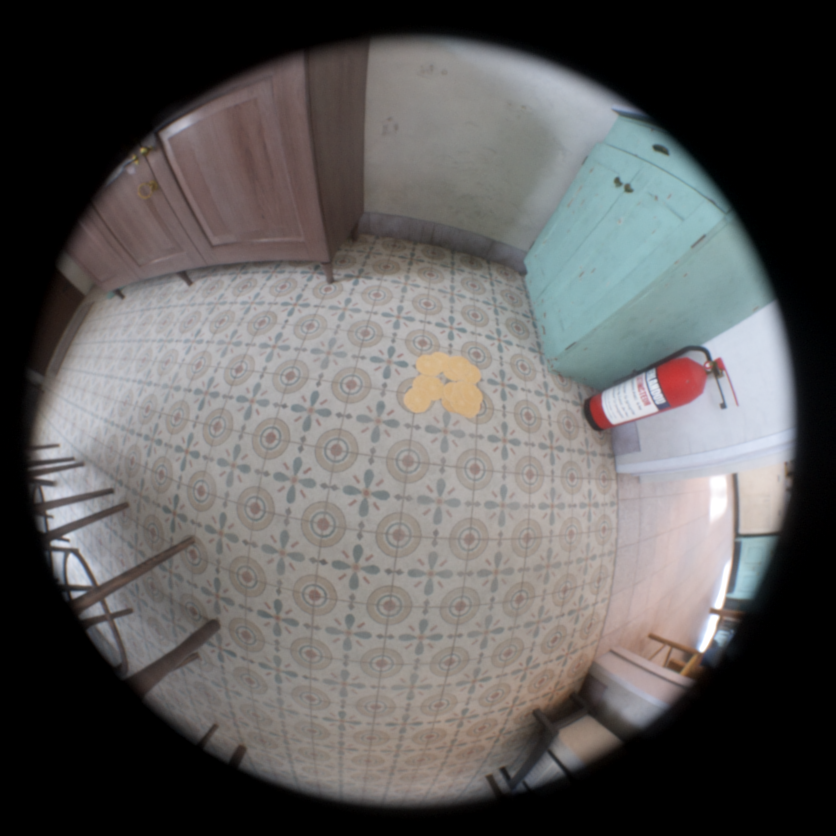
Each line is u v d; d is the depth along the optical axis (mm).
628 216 251
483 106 244
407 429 559
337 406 550
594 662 370
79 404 348
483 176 502
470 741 255
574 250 471
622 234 286
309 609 388
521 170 439
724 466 270
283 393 539
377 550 459
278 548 423
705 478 774
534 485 563
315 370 571
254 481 460
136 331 507
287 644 343
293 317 616
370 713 293
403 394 587
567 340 537
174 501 395
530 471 574
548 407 652
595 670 342
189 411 476
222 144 152
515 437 598
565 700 316
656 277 231
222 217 348
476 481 543
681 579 514
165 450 428
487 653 396
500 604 448
